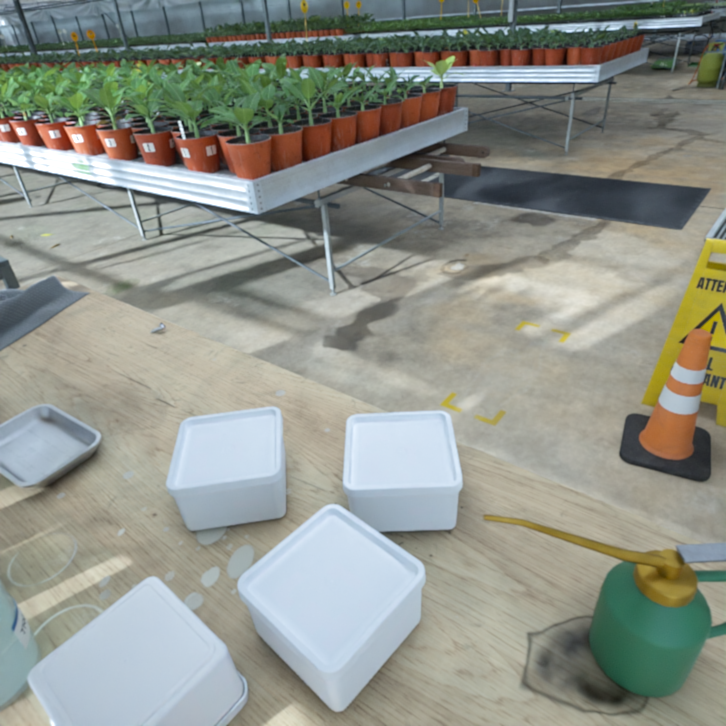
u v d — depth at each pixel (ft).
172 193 8.388
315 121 8.400
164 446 2.310
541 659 1.457
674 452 5.839
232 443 1.964
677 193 13.397
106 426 2.456
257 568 1.485
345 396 2.519
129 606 1.416
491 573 1.688
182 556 1.825
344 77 10.733
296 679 1.460
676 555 1.245
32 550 1.891
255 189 7.189
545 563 1.705
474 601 1.614
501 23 37.722
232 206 7.619
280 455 1.861
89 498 2.083
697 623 1.246
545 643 1.494
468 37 18.254
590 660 1.448
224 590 1.704
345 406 2.455
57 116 11.098
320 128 7.945
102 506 2.043
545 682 1.410
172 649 1.310
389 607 1.359
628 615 1.283
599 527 1.804
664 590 1.229
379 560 1.507
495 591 1.636
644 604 1.268
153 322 3.289
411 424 1.987
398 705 1.388
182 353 2.954
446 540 1.804
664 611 1.247
